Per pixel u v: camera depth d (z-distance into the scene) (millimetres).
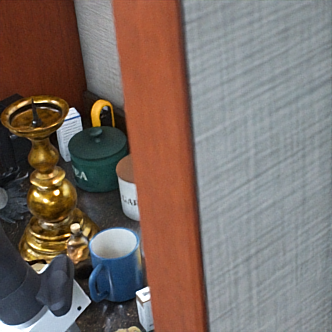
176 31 531
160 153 600
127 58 581
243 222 654
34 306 1139
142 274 1482
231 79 582
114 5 565
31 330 1155
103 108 1802
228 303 683
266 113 620
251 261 681
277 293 723
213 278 658
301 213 699
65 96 1911
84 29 1845
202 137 587
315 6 609
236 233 654
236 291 684
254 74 595
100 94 1912
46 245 1556
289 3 590
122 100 1849
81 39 1873
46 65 1845
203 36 550
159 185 620
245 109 604
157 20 535
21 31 1771
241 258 671
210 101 578
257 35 582
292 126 646
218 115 588
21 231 1648
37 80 1845
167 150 591
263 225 672
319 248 737
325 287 769
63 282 1137
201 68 560
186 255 634
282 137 644
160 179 616
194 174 596
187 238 622
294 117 643
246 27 572
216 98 580
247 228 660
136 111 601
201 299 656
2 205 1689
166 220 634
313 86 643
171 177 603
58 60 1860
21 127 1470
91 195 1721
